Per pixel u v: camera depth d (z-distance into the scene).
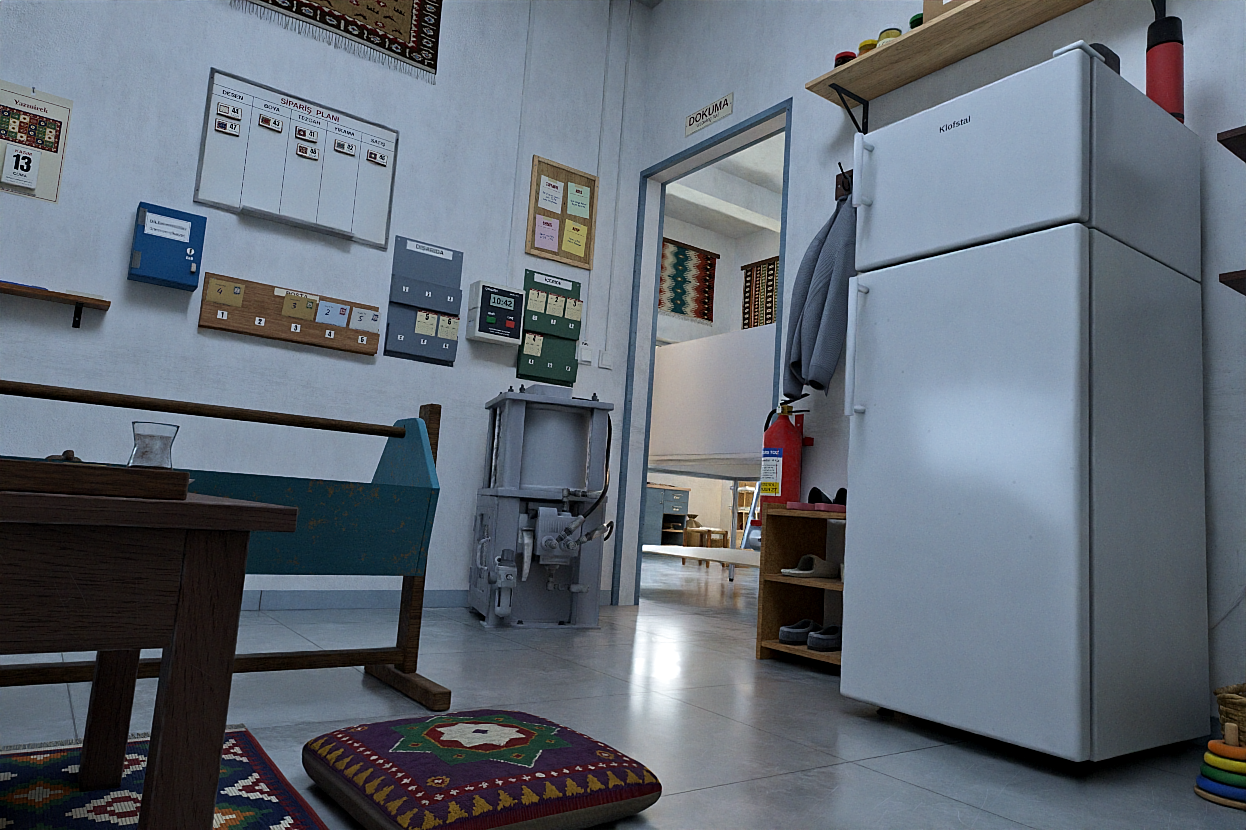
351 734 1.237
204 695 0.694
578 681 2.091
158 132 2.844
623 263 3.990
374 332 3.199
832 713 1.935
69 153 2.691
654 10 4.168
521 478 3.069
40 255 2.628
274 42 3.089
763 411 3.932
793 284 3.133
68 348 2.656
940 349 1.843
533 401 3.040
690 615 3.637
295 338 3.030
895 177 2.005
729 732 1.697
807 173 3.148
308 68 3.157
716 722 1.772
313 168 3.135
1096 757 1.544
